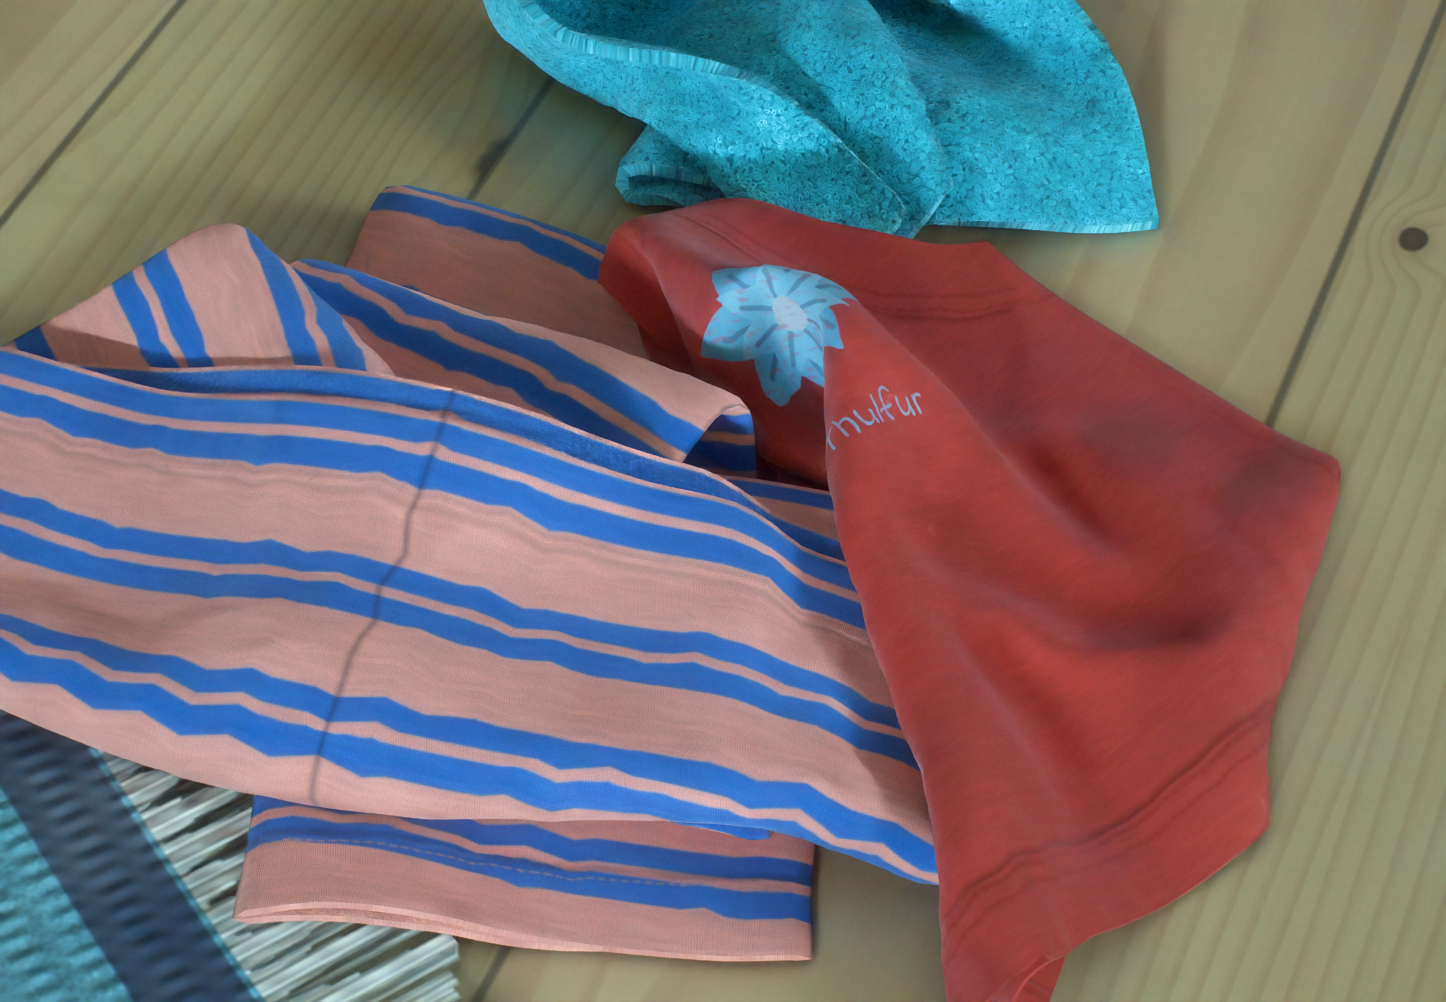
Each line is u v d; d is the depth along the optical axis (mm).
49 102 1045
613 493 878
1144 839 853
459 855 842
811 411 931
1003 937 808
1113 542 915
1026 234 1009
